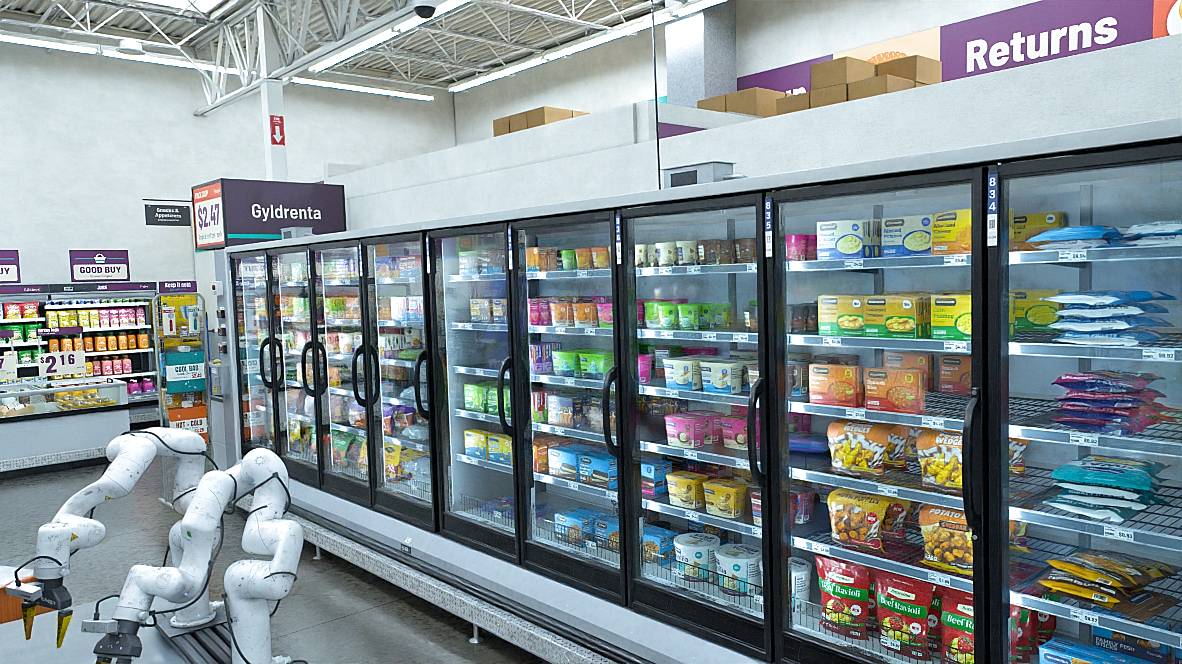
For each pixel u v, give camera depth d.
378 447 5.459
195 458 2.629
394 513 5.268
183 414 7.406
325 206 7.733
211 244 7.434
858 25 9.580
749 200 3.086
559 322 4.233
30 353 10.942
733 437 3.599
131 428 11.473
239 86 13.196
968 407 2.488
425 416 4.855
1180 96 3.053
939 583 2.792
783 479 3.093
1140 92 3.140
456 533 4.758
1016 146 2.380
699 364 3.628
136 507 7.348
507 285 4.229
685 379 3.616
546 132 5.788
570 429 4.151
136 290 11.377
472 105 15.291
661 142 4.908
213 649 2.480
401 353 5.510
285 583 2.213
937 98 3.691
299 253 6.095
